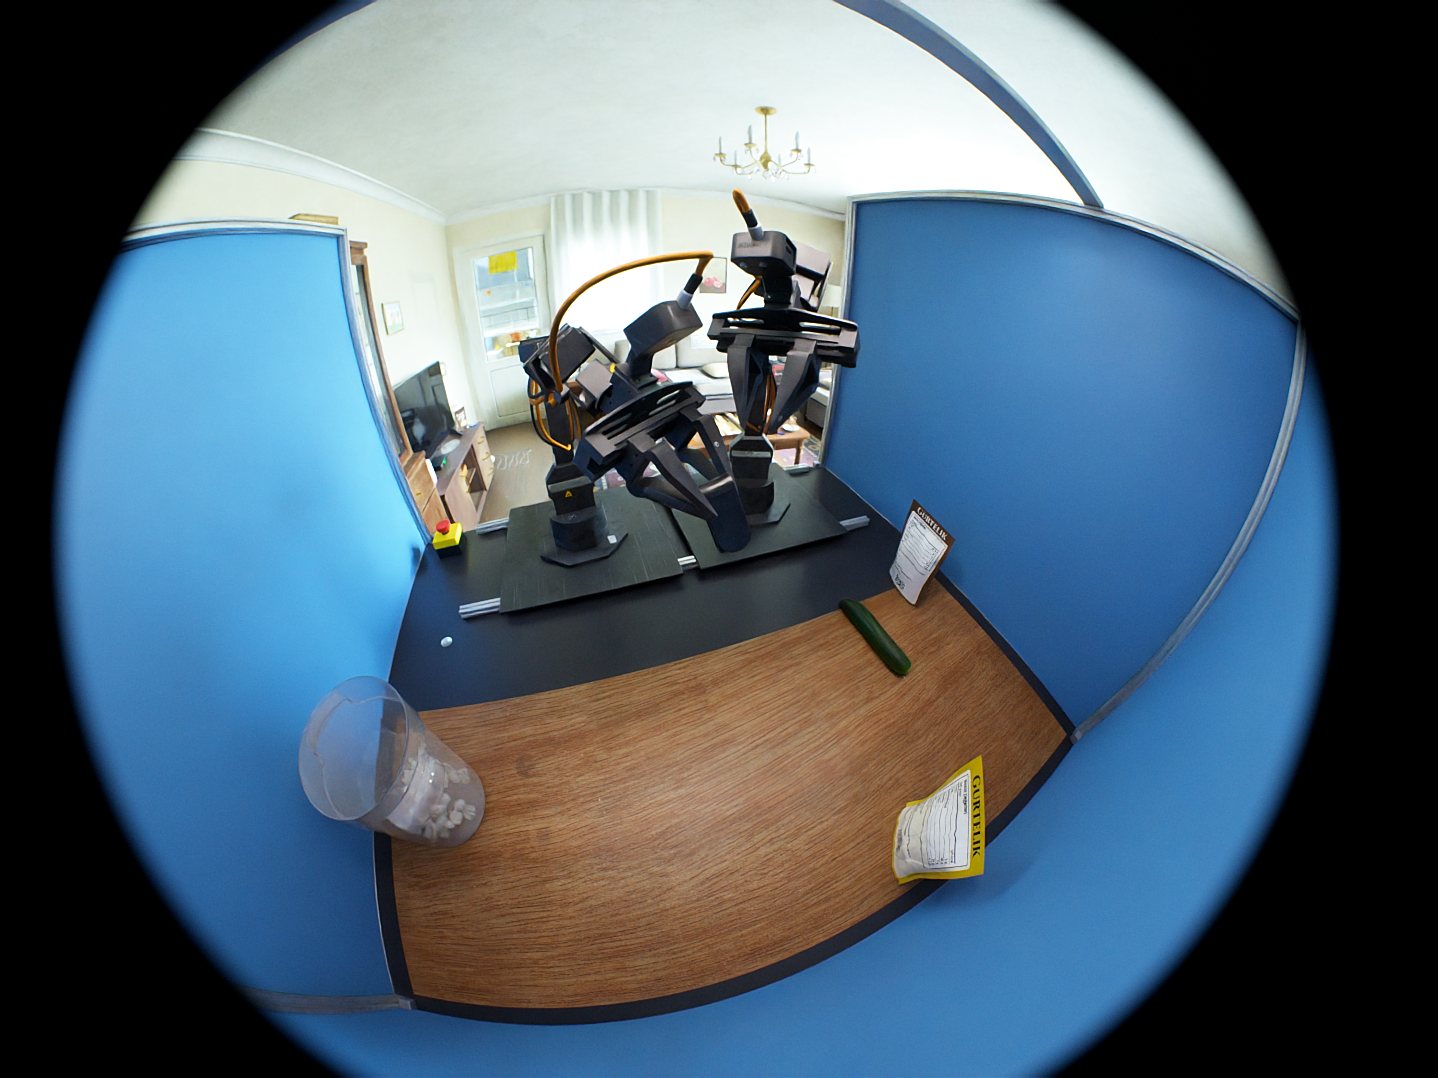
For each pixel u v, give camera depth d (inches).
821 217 133.93
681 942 10.66
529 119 38.86
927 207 19.09
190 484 5.31
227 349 6.42
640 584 29.97
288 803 7.05
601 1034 5.30
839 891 12.27
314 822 8.07
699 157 75.67
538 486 112.11
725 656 24.54
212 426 6.48
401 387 63.64
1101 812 5.42
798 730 20.10
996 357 19.85
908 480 32.75
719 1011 6.82
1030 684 20.12
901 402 31.01
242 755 5.58
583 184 94.33
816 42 17.10
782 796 16.95
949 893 9.63
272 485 11.73
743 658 24.39
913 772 17.02
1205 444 5.90
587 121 45.74
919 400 28.80
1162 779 3.23
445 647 24.09
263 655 9.29
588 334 12.13
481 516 99.64
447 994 5.51
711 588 29.63
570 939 10.26
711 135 58.80
